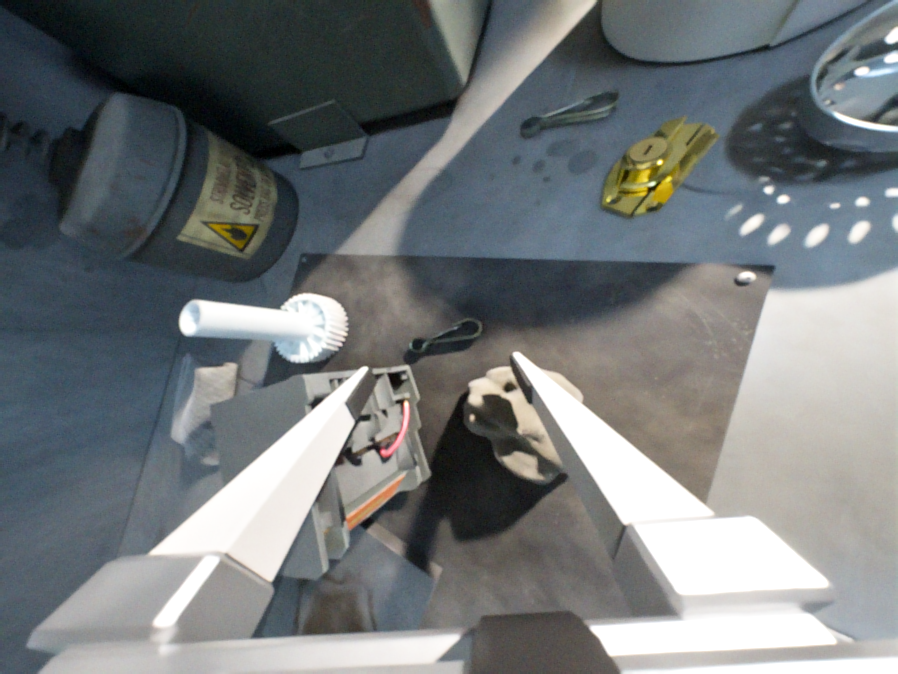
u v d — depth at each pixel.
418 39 0.159
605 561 0.132
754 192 0.128
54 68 0.239
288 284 0.277
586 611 0.133
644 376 0.134
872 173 0.113
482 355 0.173
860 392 0.107
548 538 0.144
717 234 0.132
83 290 0.284
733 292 0.124
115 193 0.185
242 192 0.233
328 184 0.269
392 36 0.159
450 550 0.166
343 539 0.111
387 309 0.211
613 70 0.164
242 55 0.189
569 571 0.138
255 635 0.228
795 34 0.126
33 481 0.287
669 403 0.129
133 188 0.187
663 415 0.129
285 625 0.202
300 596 0.199
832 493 0.107
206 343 0.334
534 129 0.174
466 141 0.204
